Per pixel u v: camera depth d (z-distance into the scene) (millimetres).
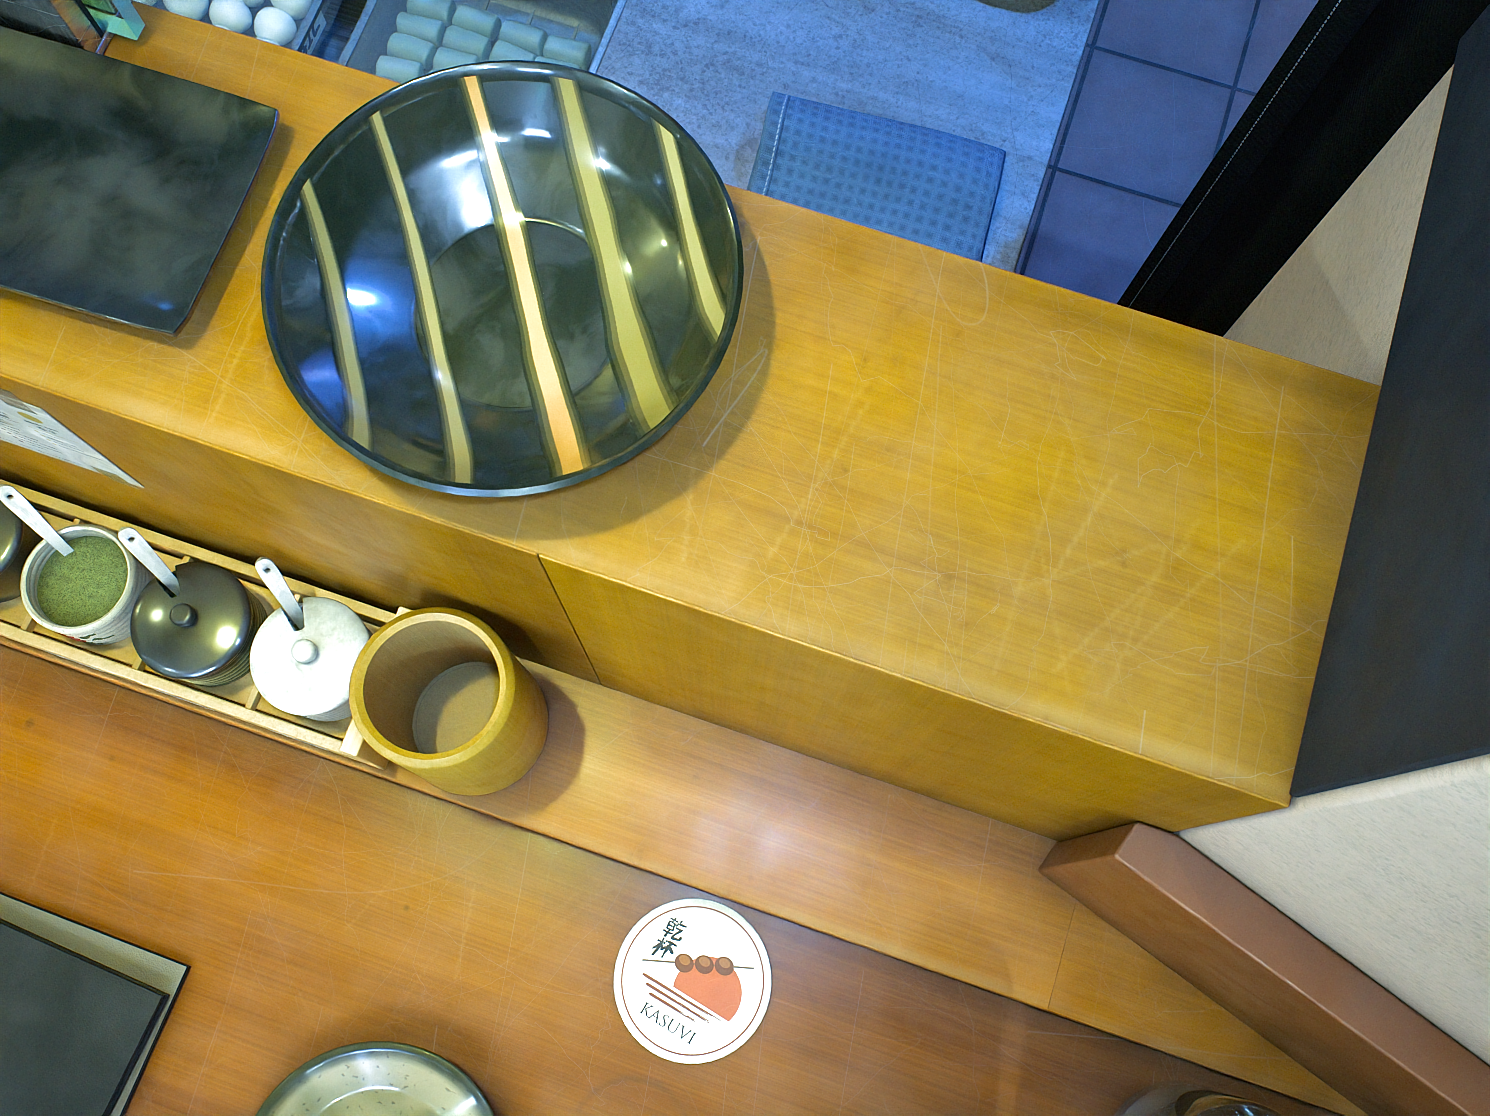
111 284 552
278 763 835
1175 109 1818
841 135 792
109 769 833
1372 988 625
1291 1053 755
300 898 813
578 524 539
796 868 794
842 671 550
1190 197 905
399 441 517
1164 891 636
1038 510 543
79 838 821
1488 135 530
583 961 805
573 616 635
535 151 560
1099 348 563
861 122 799
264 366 556
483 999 799
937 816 803
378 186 549
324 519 614
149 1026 784
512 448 527
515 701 686
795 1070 790
